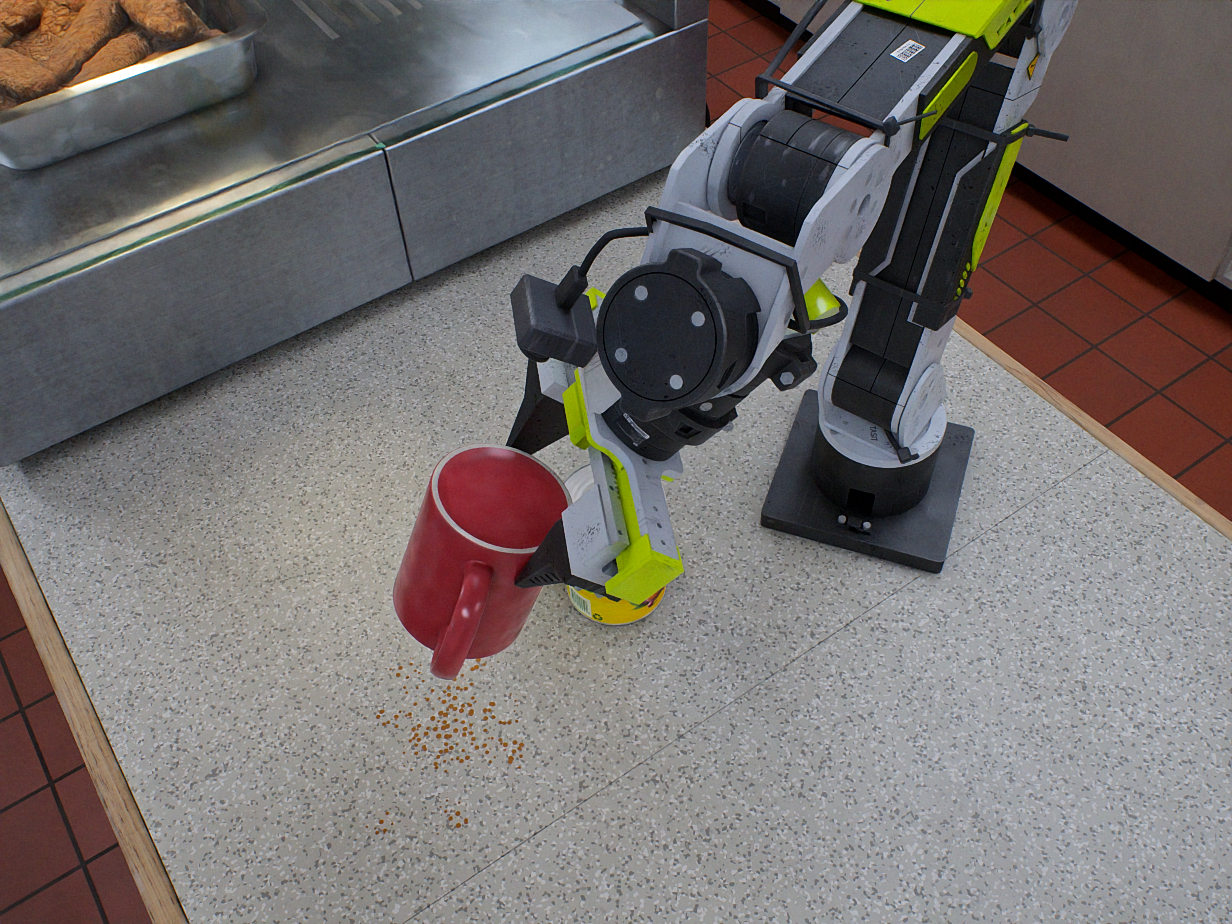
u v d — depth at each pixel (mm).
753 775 778
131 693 835
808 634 847
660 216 496
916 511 896
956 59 538
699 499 931
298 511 937
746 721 804
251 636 862
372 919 726
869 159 495
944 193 719
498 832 759
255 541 919
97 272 881
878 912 718
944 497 904
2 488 963
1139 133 2210
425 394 1016
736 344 476
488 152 1028
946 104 552
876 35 556
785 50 542
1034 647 834
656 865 741
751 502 927
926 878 730
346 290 1033
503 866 744
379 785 783
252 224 934
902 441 815
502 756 793
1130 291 2377
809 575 880
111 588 895
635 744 796
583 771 784
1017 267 2436
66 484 964
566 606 870
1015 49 663
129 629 870
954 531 902
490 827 761
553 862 745
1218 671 817
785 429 975
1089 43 2211
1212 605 851
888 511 889
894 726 798
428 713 816
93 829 1712
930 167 717
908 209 736
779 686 820
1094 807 756
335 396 1018
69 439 996
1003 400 988
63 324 892
